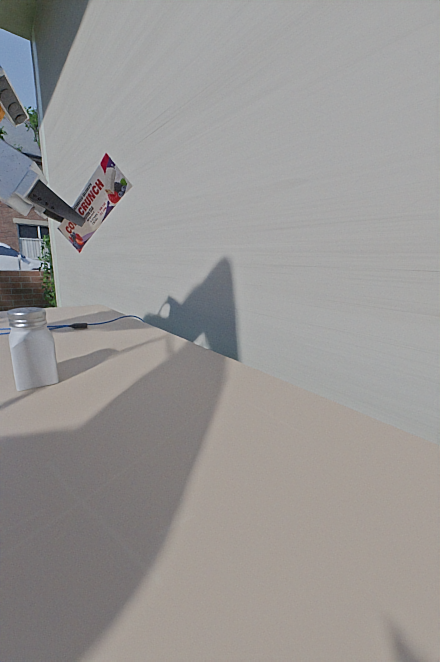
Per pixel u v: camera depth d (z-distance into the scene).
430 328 0.351
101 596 0.137
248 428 0.280
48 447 0.242
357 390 0.435
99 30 1.047
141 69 0.838
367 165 0.385
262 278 0.561
